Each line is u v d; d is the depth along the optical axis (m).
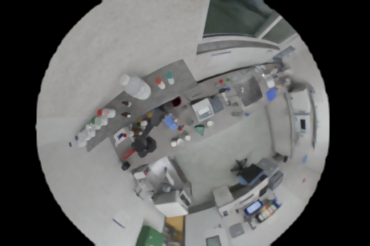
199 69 0.714
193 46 0.378
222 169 1.980
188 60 0.514
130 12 0.071
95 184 0.513
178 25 0.205
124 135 0.715
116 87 0.418
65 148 0.309
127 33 0.152
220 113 0.990
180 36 0.276
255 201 1.143
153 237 0.479
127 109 0.501
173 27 0.211
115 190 0.732
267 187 1.277
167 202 1.110
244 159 1.949
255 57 0.674
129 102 0.473
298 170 0.747
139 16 0.104
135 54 0.278
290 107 0.923
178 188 1.388
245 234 0.493
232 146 1.930
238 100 0.970
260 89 0.940
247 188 1.850
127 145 1.049
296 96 0.688
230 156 1.950
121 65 0.291
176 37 0.276
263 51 0.503
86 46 0.078
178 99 0.975
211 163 1.973
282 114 1.219
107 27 0.077
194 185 2.032
